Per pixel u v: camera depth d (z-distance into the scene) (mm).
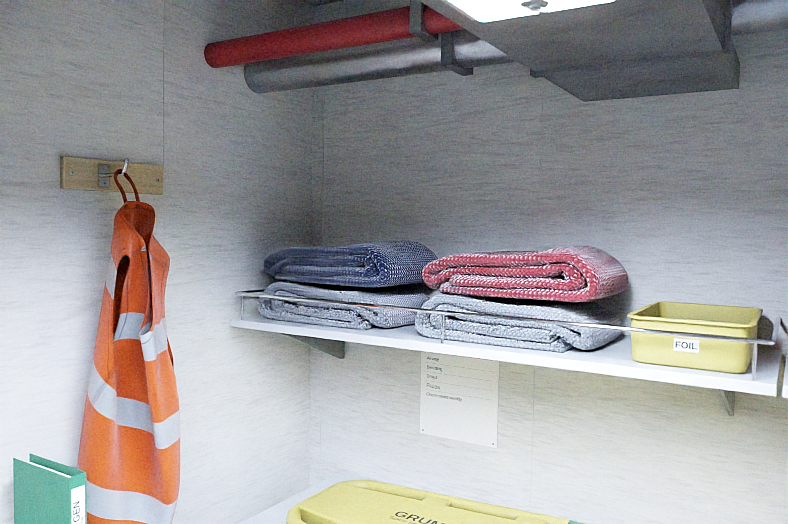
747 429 1285
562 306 1228
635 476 1399
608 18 865
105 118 1278
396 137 1676
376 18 1239
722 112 1286
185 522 1493
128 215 1227
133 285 1222
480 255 1251
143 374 1247
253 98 1617
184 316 1464
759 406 1273
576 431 1462
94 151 1261
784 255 1241
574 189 1444
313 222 1827
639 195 1373
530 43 987
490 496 1578
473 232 1574
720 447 1311
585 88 1292
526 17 867
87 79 1243
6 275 1131
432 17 1177
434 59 1328
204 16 1476
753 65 1256
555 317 1179
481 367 1574
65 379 1231
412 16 1190
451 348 1235
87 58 1241
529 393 1516
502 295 1221
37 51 1160
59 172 1204
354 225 1755
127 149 1323
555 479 1492
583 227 1437
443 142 1607
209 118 1501
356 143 1741
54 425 1217
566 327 1176
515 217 1518
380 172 1706
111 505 1206
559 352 1183
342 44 1301
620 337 1362
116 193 1306
